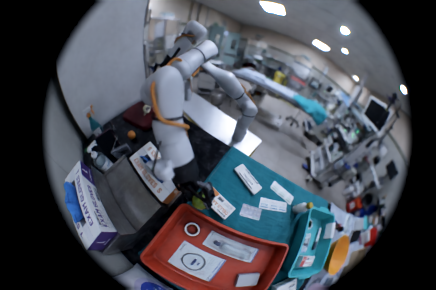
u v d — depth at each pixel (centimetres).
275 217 33.1
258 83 174.4
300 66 562.3
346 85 267.6
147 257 9.8
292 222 30.9
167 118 17.1
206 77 215.8
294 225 29.7
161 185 28.0
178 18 164.3
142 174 28.0
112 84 37.5
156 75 13.9
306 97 452.8
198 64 26.9
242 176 43.8
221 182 41.7
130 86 52.1
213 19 253.1
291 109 325.1
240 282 9.6
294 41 320.5
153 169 15.5
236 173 45.5
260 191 41.4
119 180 22.1
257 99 203.1
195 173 22.3
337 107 162.9
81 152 20.8
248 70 203.3
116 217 10.9
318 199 39.2
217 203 32.5
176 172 19.4
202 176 41.9
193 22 26.4
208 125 88.1
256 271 14.2
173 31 211.7
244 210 34.6
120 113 53.4
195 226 26.7
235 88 49.2
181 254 17.0
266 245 23.4
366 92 147.6
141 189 23.9
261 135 194.7
